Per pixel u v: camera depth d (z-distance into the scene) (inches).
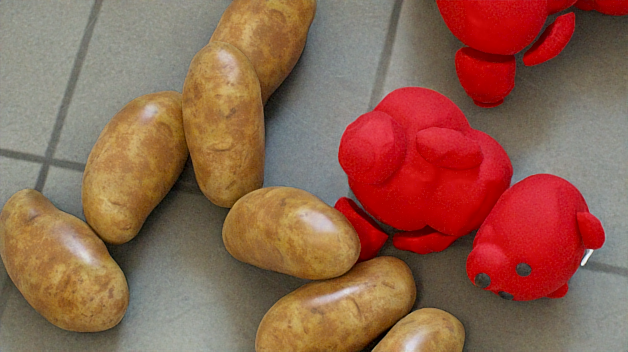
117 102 43.52
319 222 38.24
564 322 40.57
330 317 38.37
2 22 44.66
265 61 41.91
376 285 38.93
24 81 43.88
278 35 41.99
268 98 42.50
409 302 39.65
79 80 43.83
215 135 39.79
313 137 42.89
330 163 42.57
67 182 42.61
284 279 41.30
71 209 42.29
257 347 38.94
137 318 41.01
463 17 40.76
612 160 42.32
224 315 40.96
